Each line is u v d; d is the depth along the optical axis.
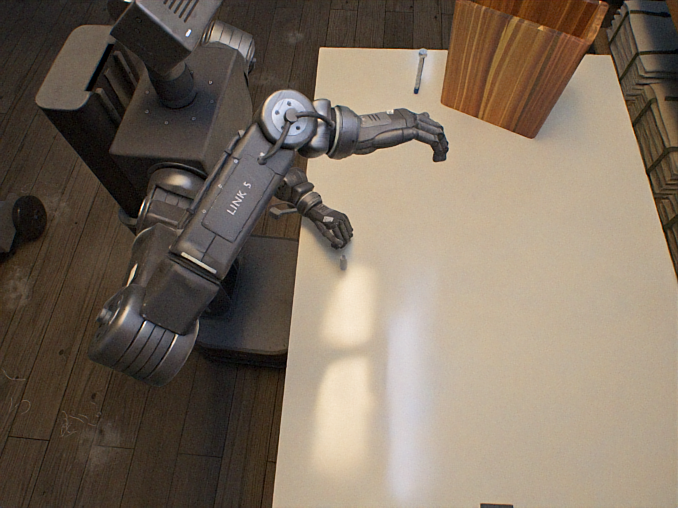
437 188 1.194
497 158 1.234
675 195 1.673
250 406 1.712
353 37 2.582
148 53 0.659
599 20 1.000
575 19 1.074
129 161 0.785
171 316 0.498
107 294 1.919
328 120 0.534
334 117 0.553
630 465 0.899
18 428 1.688
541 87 1.107
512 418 0.943
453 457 0.912
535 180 1.200
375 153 1.247
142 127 0.792
